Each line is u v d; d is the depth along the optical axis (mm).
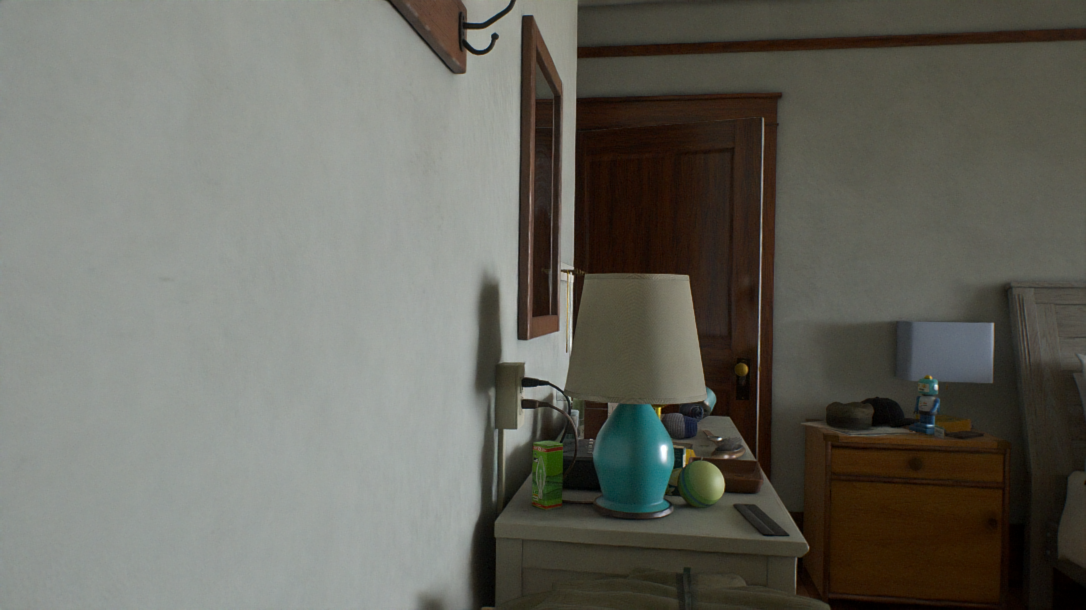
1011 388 3309
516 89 1499
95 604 391
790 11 3443
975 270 3328
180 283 456
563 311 2302
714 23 3497
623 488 1241
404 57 845
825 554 2992
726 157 3323
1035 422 3095
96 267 388
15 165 338
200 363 477
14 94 337
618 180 3521
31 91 346
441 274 1003
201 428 479
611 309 1210
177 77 450
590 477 1417
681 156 3402
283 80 576
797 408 3454
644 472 1228
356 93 714
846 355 3418
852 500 2985
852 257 3410
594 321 1227
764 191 3450
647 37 3547
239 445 524
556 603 877
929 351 3212
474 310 1187
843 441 2980
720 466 1576
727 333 3324
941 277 3351
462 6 1012
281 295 578
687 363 1210
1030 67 3285
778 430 3468
